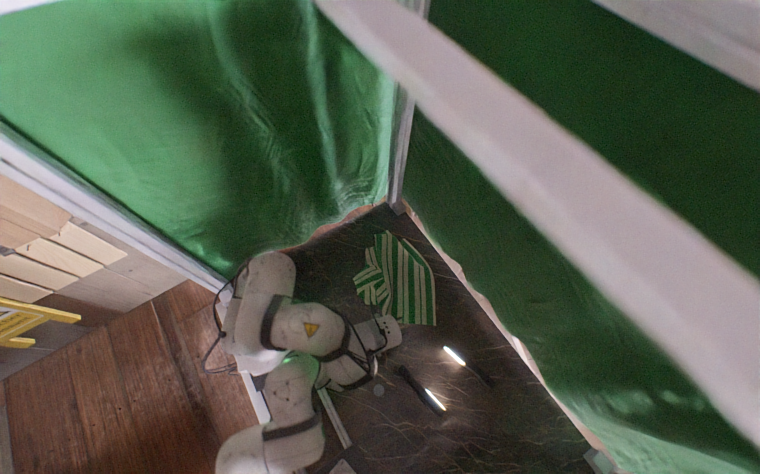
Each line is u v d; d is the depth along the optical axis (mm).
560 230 124
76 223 1162
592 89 390
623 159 391
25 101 385
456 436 786
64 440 1477
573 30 369
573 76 396
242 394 1566
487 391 834
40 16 343
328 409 798
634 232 114
